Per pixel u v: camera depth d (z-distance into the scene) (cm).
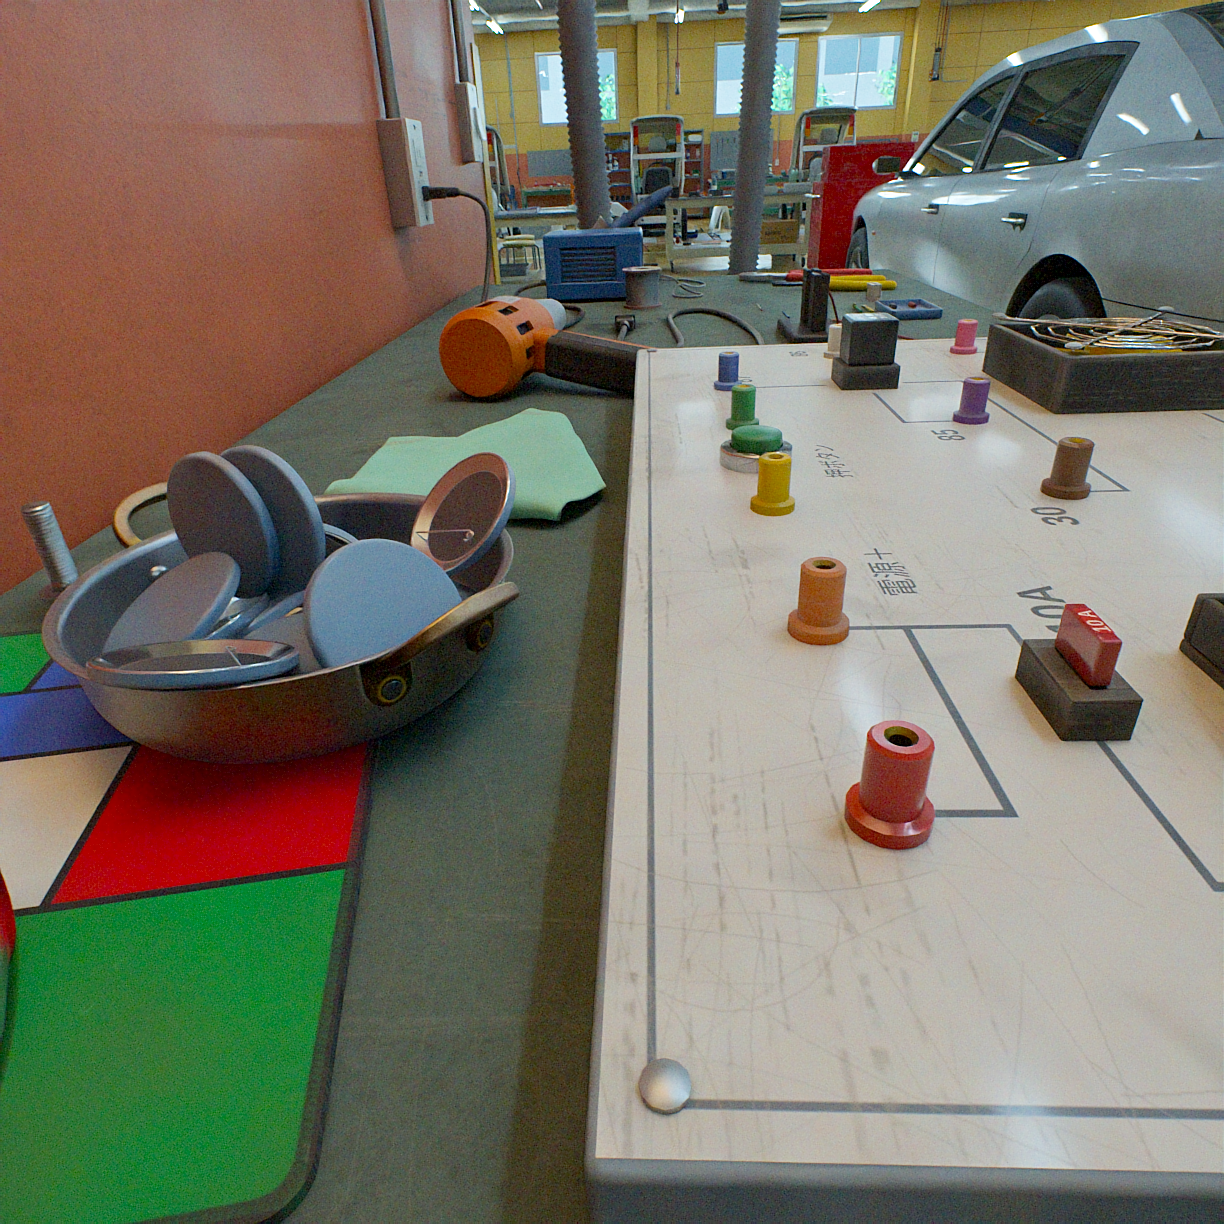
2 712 29.5
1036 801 17.2
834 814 17.1
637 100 1778.7
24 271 42.8
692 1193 11.3
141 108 53.0
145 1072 17.1
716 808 17.5
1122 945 14.0
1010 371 48.0
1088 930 14.3
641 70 1726.9
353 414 67.5
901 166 581.2
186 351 57.6
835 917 14.8
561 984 18.9
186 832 23.5
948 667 21.9
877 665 22.2
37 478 43.5
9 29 42.1
